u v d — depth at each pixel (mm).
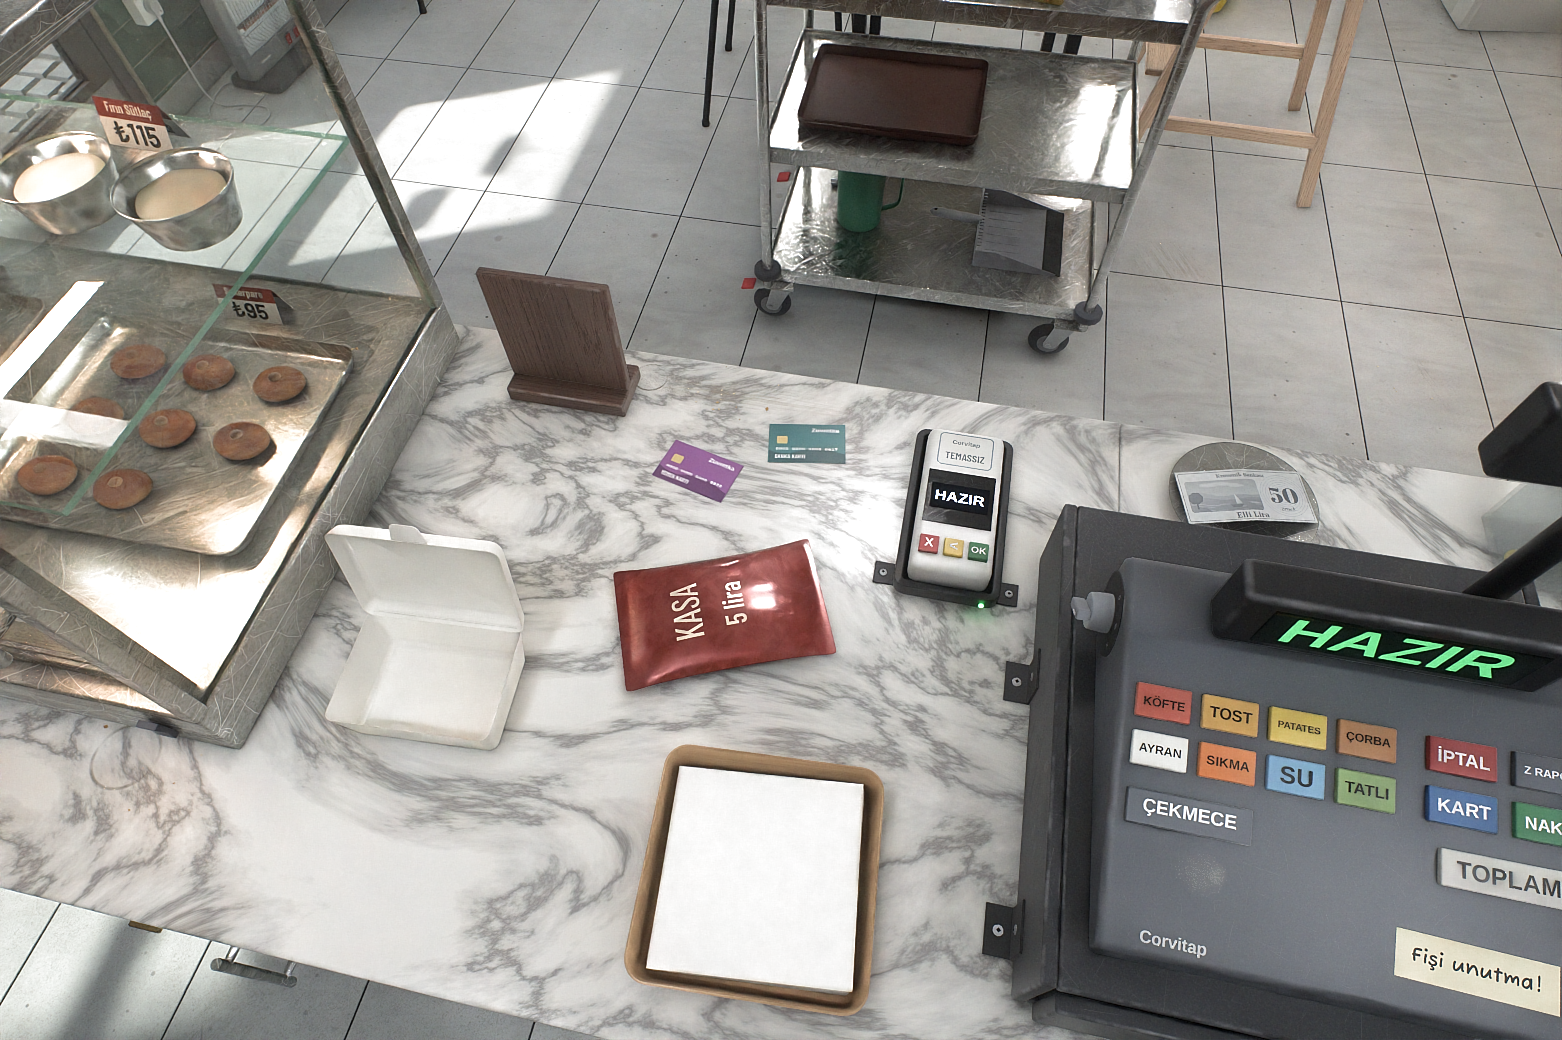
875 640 873
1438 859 607
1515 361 2265
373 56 3092
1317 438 2145
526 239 2573
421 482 984
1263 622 627
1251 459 966
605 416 1029
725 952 703
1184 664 656
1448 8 3118
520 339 986
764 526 946
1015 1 1641
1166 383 2245
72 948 1588
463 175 2735
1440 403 2196
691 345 2341
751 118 2865
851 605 894
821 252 2281
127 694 781
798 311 2401
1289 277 2439
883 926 736
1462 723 631
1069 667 743
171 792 805
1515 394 2208
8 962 1578
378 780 807
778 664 861
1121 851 625
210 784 808
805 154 1949
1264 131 2454
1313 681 646
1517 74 2924
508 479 984
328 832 784
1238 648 657
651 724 831
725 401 1038
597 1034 698
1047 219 2323
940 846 769
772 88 2951
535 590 909
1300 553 796
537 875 762
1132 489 963
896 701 839
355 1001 1536
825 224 2338
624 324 2386
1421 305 2375
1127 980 618
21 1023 1526
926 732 823
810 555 907
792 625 856
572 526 950
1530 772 615
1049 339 2237
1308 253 2489
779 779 775
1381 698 639
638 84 2976
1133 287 2428
